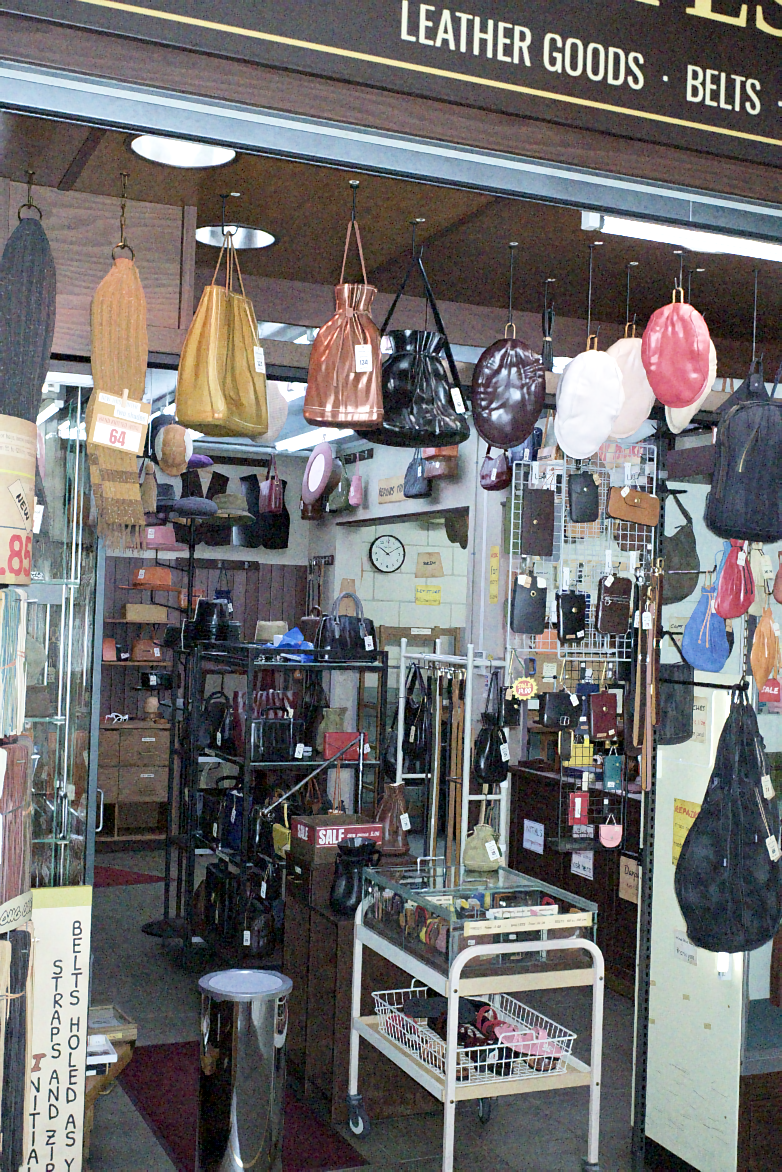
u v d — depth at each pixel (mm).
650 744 3811
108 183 3035
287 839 5266
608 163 2639
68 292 3091
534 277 3747
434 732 5167
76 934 3029
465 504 7774
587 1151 4377
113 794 9234
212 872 6192
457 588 10750
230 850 6491
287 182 2982
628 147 2656
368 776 10454
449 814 5017
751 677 3880
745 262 3513
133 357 2927
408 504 8531
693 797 4108
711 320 4208
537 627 3758
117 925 7183
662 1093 4198
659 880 4255
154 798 9345
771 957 4461
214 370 2983
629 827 6207
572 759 4407
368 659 5835
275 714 5872
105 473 2877
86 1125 4179
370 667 5806
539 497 3776
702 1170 3998
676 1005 4148
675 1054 4143
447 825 5082
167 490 7055
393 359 3199
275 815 5698
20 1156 2549
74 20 2214
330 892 4675
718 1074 3945
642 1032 3877
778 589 4351
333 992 4823
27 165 2928
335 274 3793
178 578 9865
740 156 2735
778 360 4557
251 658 5595
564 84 2574
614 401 3389
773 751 4561
